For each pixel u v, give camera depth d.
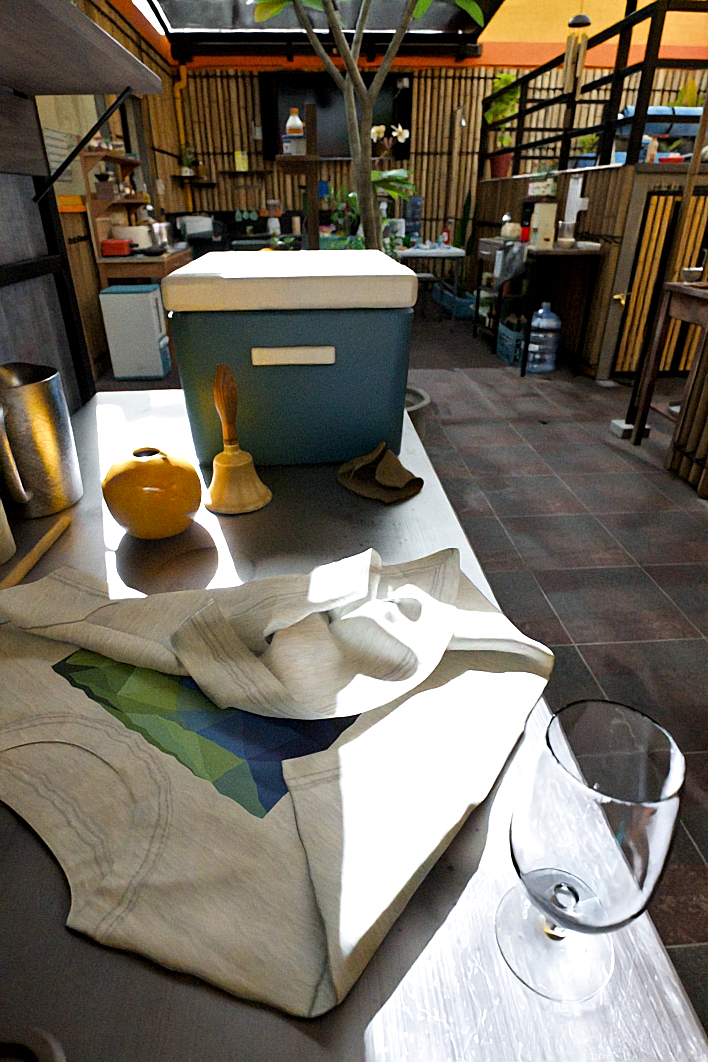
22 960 0.276
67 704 0.416
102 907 0.295
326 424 0.769
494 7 6.025
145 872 0.310
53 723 0.400
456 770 0.360
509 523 2.364
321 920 0.288
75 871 0.312
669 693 1.543
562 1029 0.252
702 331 2.516
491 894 0.303
